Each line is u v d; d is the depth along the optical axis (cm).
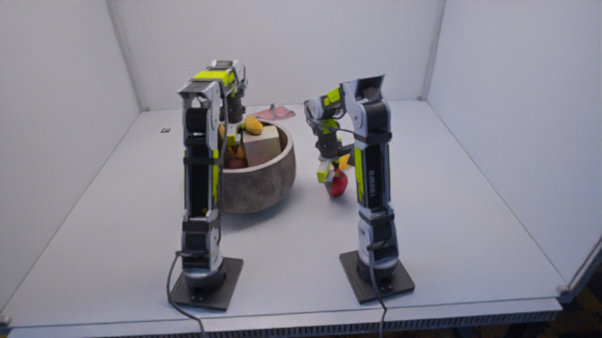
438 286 84.1
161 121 154.6
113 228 101.7
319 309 79.8
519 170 100.1
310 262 90.6
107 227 102.1
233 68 90.0
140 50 148.0
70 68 110.8
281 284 85.4
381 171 78.4
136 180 120.2
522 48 96.2
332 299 81.8
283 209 107.1
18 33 89.5
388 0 141.6
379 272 80.0
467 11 124.7
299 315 79.0
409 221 101.9
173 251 94.4
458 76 133.9
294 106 164.1
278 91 162.0
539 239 93.0
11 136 86.0
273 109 154.7
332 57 154.1
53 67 102.7
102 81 129.9
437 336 152.8
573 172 80.5
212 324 77.6
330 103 82.7
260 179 94.9
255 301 81.7
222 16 141.9
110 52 136.6
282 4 140.5
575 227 80.6
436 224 100.7
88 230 101.2
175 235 99.1
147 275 88.1
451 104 140.9
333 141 98.3
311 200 110.2
